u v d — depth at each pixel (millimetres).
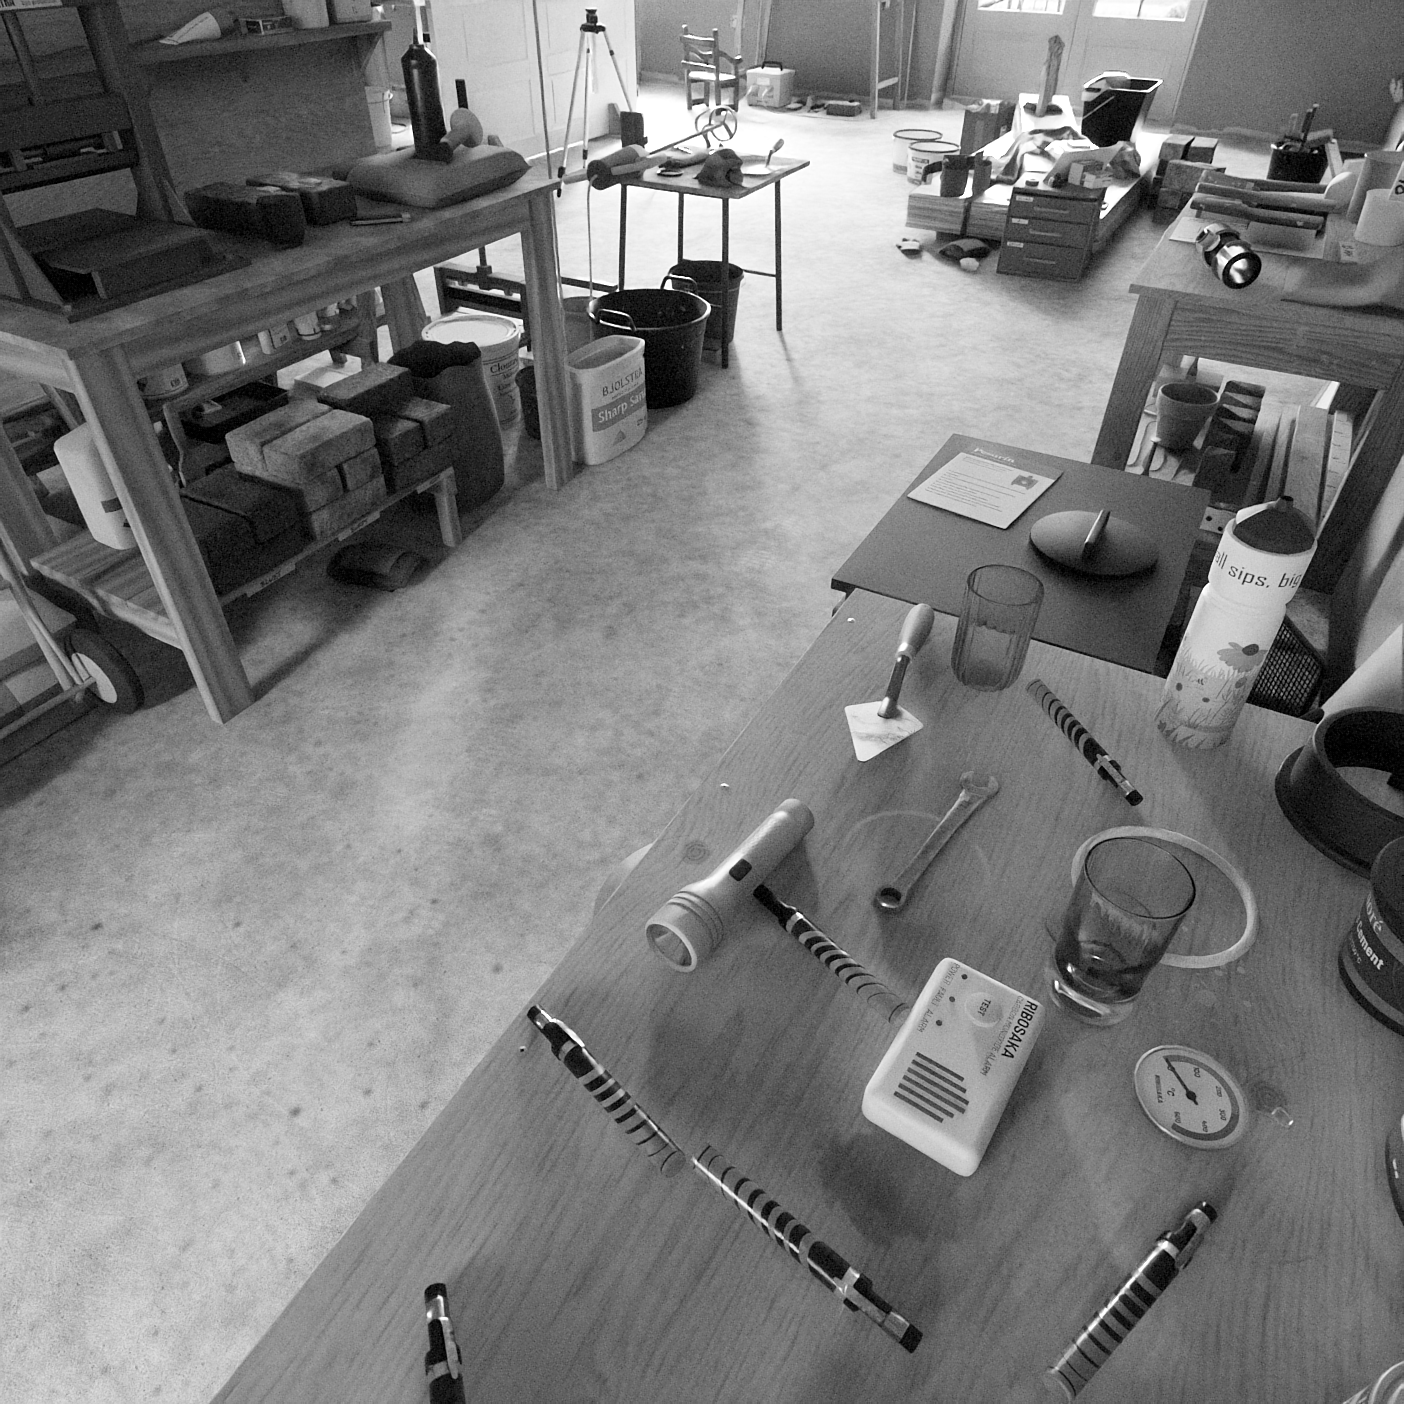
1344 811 712
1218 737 822
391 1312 500
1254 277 1828
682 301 3367
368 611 2374
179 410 2624
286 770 1949
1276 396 3412
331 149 2490
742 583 2479
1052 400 3373
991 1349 489
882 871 726
